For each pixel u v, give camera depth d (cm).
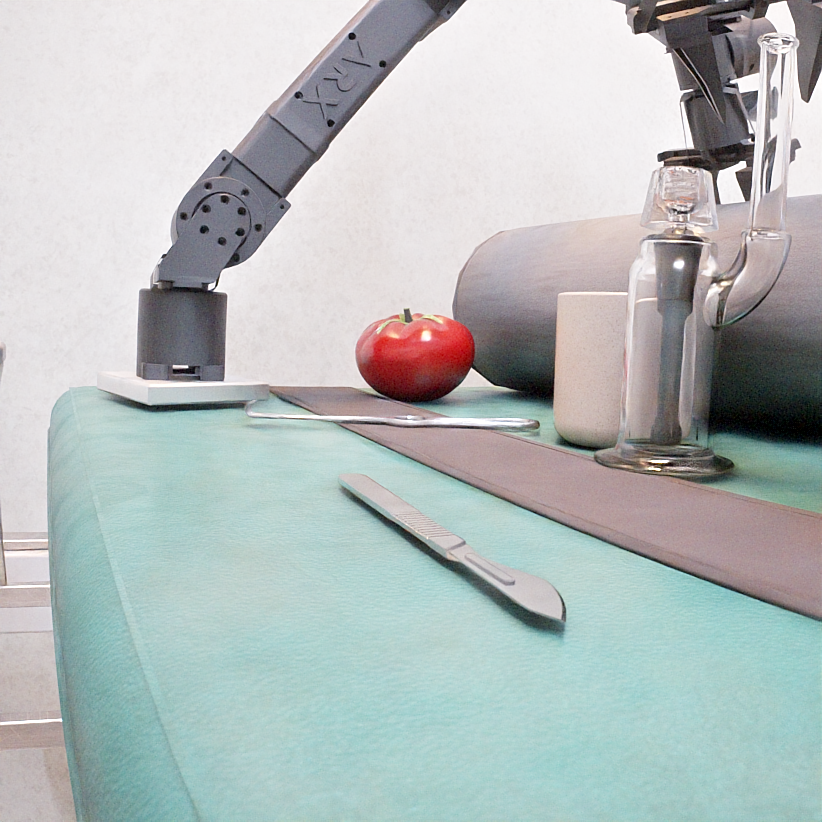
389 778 9.3
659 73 103.3
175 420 40.5
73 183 61.3
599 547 21.7
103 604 15.2
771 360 41.8
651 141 102.1
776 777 9.5
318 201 75.5
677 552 20.0
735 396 45.4
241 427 40.2
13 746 19.0
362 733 10.5
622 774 9.8
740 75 74.2
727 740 10.7
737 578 17.7
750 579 17.6
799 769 9.7
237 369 70.2
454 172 84.7
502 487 27.7
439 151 83.6
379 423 42.0
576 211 94.4
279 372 72.7
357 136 78.0
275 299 72.7
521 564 19.9
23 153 58.5
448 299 83.9
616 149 98.4
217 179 47.6
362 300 78.1
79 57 61.3
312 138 51.2
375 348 54.5
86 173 62.0
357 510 24.6
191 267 45.8
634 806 8.9
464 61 85.6
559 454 35.2
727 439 43.5
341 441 38.0
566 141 93.8
